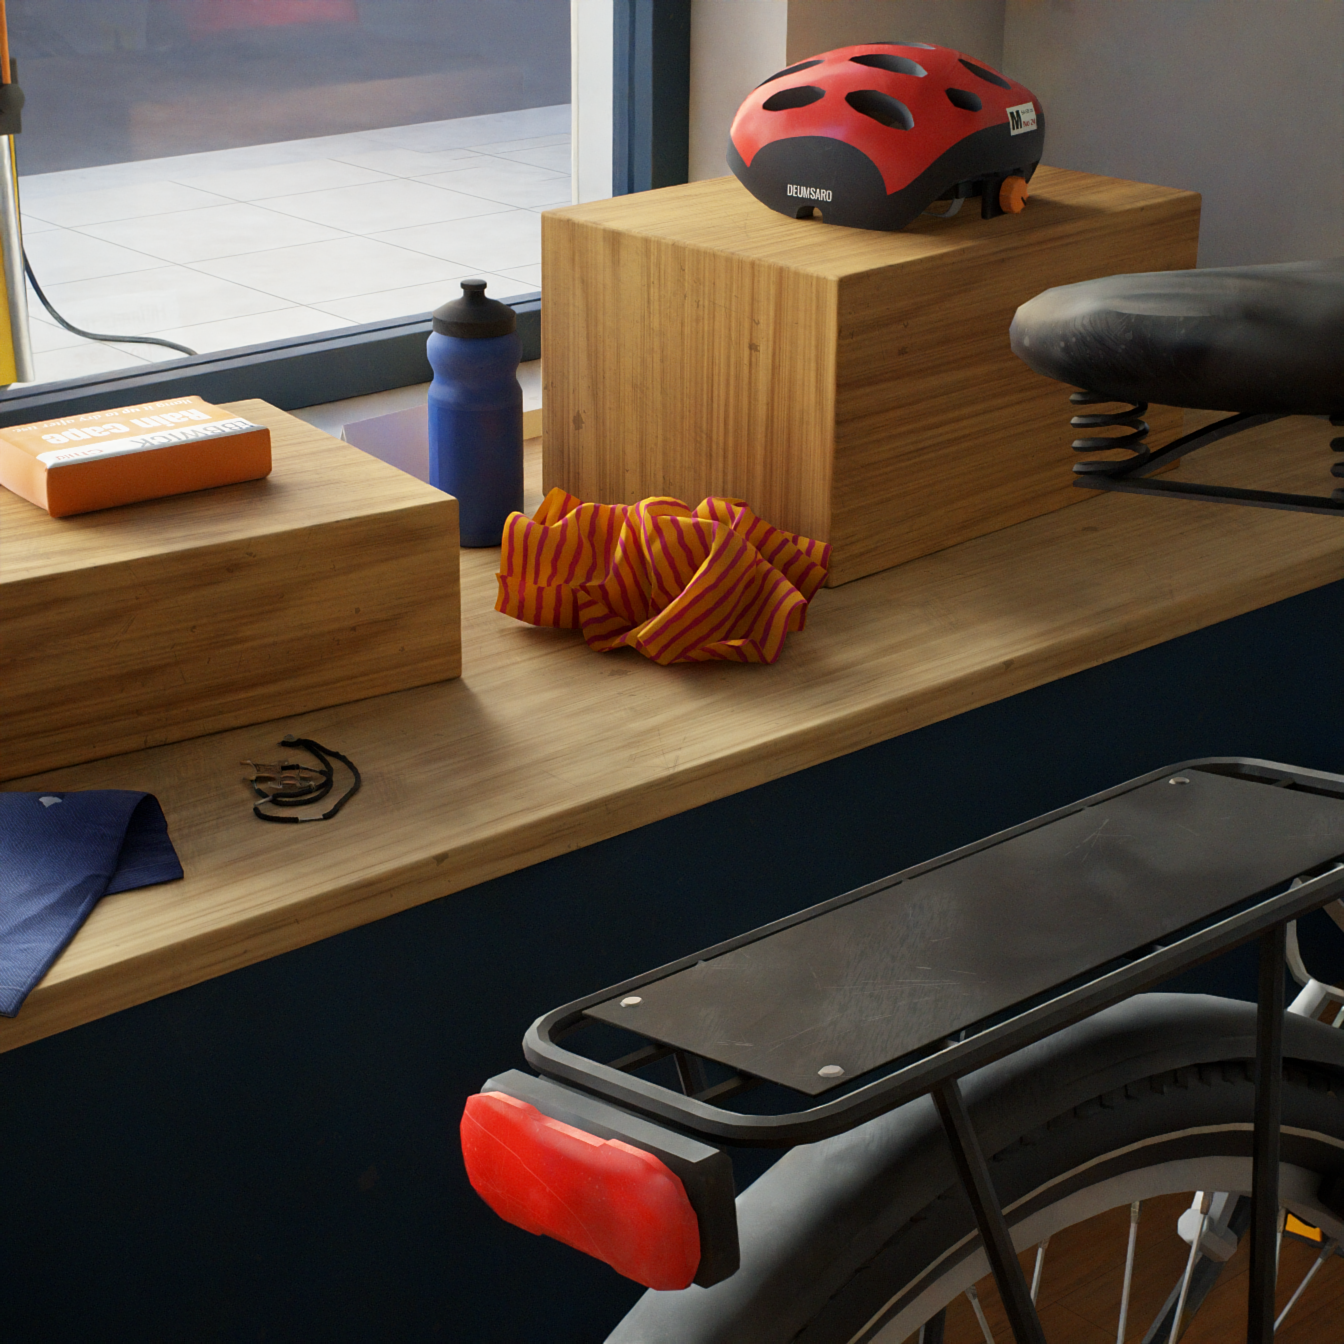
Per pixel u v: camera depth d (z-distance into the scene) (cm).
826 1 254.0
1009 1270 84.5
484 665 190.5
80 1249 154.4
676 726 180.5
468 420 210.2
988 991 86.8
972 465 214.6
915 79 211.6
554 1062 84.8
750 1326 84.4
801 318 200.8
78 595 169.3
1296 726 223.9
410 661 185.1
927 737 192.3
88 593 169.7
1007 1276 84.5
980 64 215.6
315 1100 163.2
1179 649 209.7
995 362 213.2
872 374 202.6
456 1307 176.4
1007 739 198.5
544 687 186.7
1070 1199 95.6
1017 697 197.9
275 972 158.3
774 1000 87.6
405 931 164.2
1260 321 91.6
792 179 215.0
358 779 170.8
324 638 180.6
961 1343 189.3
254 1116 160.3
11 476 180.7
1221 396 94.2
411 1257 172.4
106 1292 156.6
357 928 161.6
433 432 212.3
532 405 245.4
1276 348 91.1
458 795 169.6
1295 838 98.3
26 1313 153.1
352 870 159.3
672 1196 77.6
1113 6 260.4
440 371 210.1
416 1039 167.3
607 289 214.6
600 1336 186.8
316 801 168.4
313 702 181.6
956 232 211.9
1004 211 215.4
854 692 186.5
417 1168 170.5
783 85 217.4
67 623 169.5
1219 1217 109.6
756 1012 86.8
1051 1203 94.5
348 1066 164.2
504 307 210.3
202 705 176.8
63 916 152.6
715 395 209.1
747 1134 78.9
